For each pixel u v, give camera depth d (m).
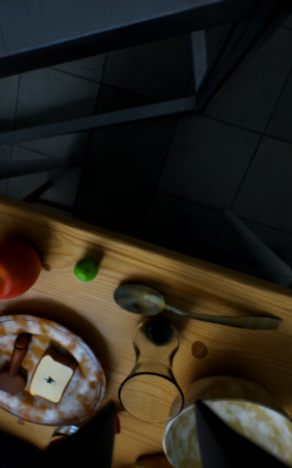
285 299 0.273
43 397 0.345
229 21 0.237
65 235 0.282
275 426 0.298
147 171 0.970
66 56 0.255
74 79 0.900
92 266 0.267
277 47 0.797
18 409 0.364
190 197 0.981
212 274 0.275
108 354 0.330
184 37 0.819
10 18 0.218
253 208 0.964
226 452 0.062
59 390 0.337
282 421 0.286
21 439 0.410
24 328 0.314
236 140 0.897
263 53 0.806
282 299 0.274
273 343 0.293
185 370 0.322
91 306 0.309
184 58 0.838
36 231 0.285
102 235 0.278
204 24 0.235
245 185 0.941
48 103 0.937
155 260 0.278
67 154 0.988
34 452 0.417
